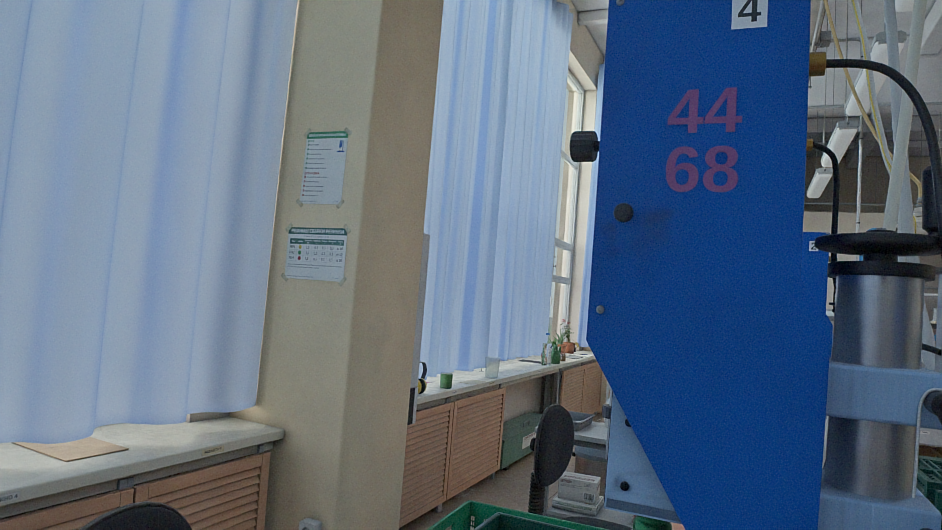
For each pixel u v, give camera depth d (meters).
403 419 2.744
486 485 4.465
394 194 2.583
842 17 6.573
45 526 1.590
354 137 2.427
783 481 0.501
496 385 4.628
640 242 0.567
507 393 5.602
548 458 2.553
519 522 1.657
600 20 6.951
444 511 3.854
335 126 2.471
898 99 0.963
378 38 2.423
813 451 0.494
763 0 0.538
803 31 0.522
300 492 2.395
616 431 0.581
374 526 2.567
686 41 0.564
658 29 0.575
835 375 0.508
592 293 0.581
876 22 6.596
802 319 0.505
